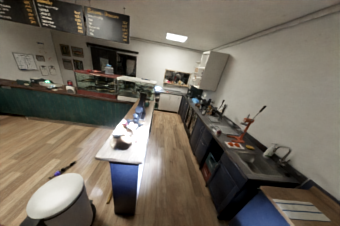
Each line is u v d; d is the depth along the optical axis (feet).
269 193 3.037
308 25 3.966
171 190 5.462
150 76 14.268
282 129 4.319
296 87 4.063
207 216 4.703
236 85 7.223
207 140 6.312
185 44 11.357
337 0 3.159
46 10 5.863
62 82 14.318
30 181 4.817
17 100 7.908
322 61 3.496
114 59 13.137
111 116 8.628
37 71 11.240
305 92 3.796
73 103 8.077
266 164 4.264
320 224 2.520
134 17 6.877
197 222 4.456
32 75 10.850
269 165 4.154
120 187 3.449
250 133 5.701
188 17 5.668
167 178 6.024
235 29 6.064
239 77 7.052
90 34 6.373
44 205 2.548
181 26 6.967
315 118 3.475
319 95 3.458
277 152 4.379
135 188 3.486
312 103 3.588
